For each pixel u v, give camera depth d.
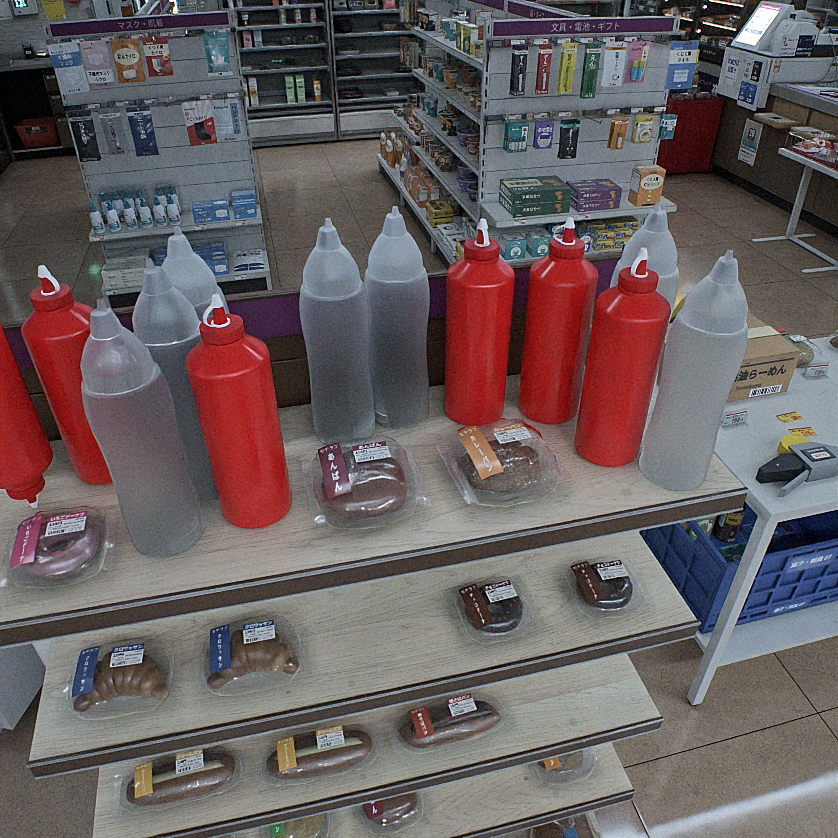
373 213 4.977
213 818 1.003
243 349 0.672
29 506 0.814
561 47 2.940
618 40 2.940
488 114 3.037
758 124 5.050
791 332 3.527
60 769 0.831
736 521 2.034
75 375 0.750
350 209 5.052
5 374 0.690
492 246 0.810
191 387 0.689
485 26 2.827
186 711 0.873
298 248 4.473
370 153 6.244
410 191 4.783
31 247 4.589
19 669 1.765
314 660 0.933
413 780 1.045
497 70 2.937
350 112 6.486
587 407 0.834
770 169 5.010
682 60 2.878
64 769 0.832
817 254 4.311
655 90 3.142
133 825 0.993
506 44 2.849
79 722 0.859
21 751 1.776
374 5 6.080
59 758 0.818
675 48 2.848
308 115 6.415
